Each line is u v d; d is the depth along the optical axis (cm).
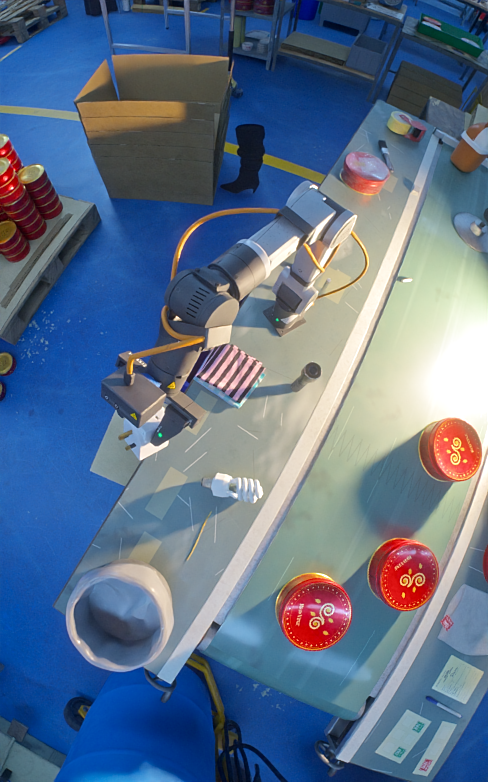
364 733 56.1
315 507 70.4
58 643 125.8
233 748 90.0
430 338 80.6
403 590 60.2
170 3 267.7
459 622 61.9
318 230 37.0
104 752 62.9
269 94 216.8
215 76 140.3
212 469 72.1
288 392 76.3
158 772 58.7
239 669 62.2
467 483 71.0
